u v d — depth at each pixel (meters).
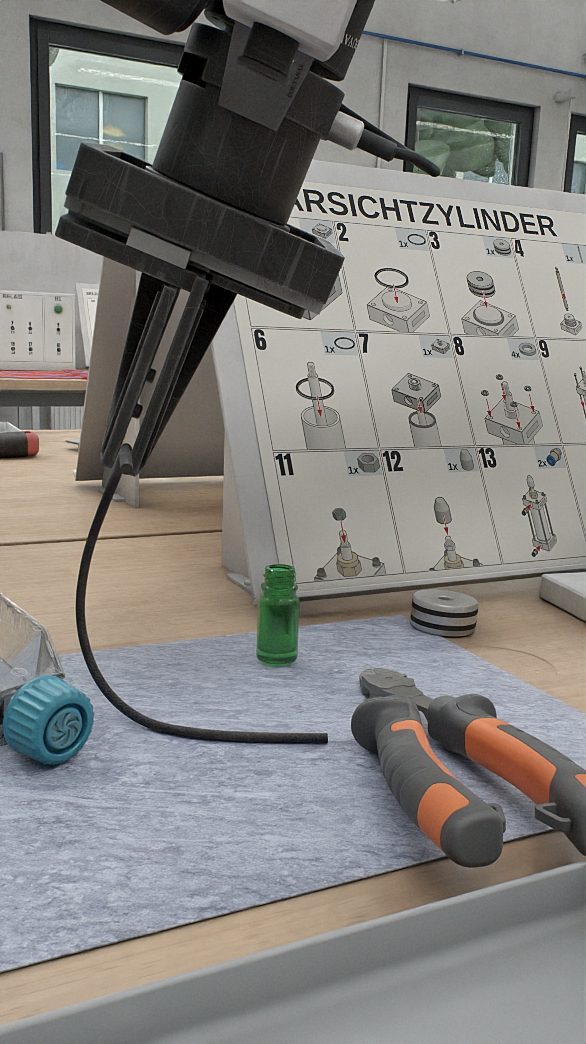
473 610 0.544
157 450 0.987
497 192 0.749
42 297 2.974
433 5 6.522
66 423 5.859
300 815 0.336
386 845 0.319
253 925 0.276
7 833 0.317
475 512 0.648
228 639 0.520
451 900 0.258
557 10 6.970
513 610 0.601
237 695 0.442
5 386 2.577
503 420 0.683
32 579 0.628
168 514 0.857
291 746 0.391
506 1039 0.231
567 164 7.357
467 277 0.708
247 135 0.329
